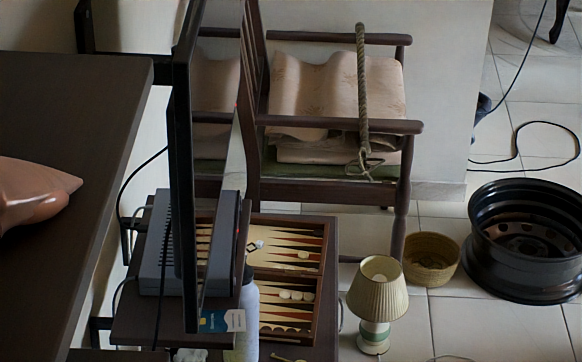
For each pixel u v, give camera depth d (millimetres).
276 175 2763
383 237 3280
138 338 1627
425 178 3412
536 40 4480
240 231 1864
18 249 616
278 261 2298
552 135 3828
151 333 1637
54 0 1369
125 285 1731
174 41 2556
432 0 3032
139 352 1019
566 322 2975
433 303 3024
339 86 2879
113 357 1012
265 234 2379
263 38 3025
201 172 1327
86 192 667
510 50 4394
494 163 3659
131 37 1952
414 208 3418
